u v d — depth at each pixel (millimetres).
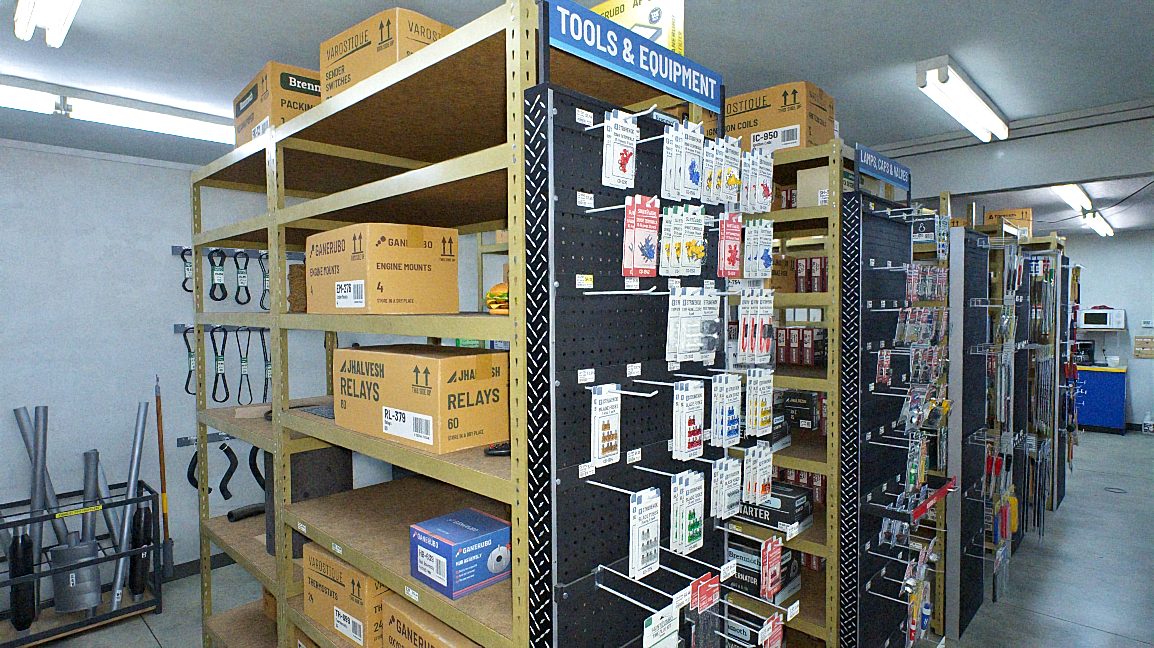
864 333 2220
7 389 3508
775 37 2222
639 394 1071
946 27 2151
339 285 1718
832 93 2823
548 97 1081
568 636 1146
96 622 3448
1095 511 5314
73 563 3436
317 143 2081
